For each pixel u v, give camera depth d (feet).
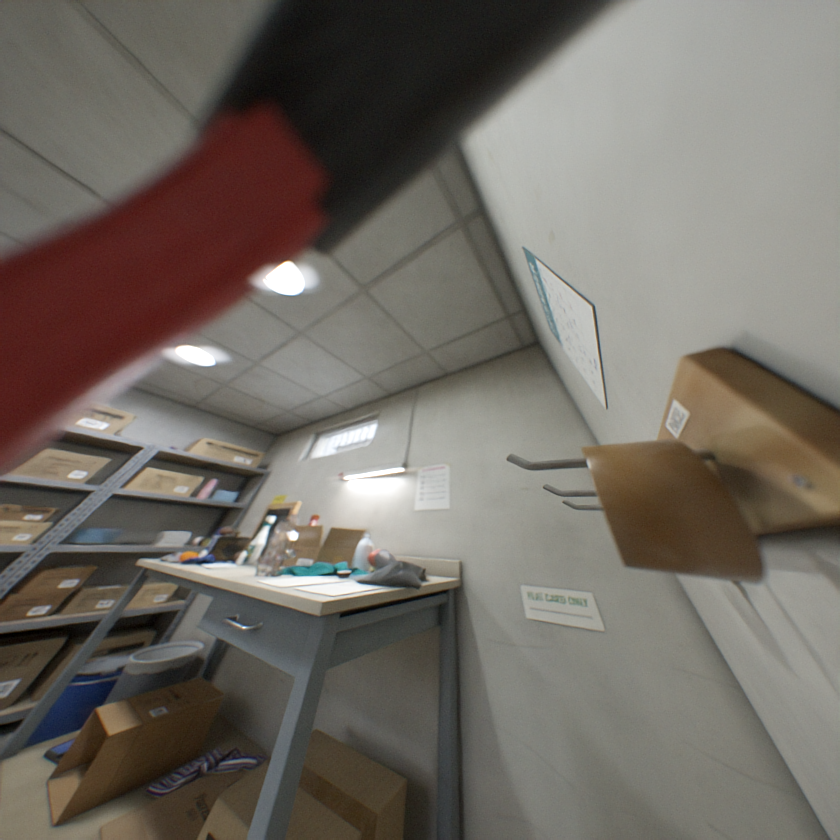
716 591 1.105
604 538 2.459
